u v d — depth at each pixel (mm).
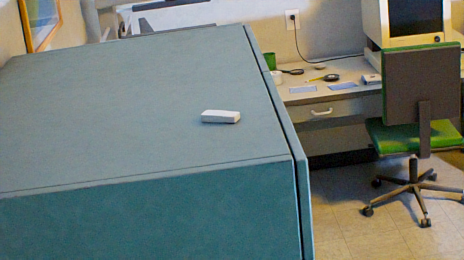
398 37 3769
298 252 1019
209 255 1011
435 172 4363
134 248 1000
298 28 4280
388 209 4008
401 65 3454
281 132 1062
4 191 981
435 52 3423
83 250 996
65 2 2625
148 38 1748
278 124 1094
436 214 3877
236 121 1128
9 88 1487
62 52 1733
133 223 986
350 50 4355
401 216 3912
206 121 1141
